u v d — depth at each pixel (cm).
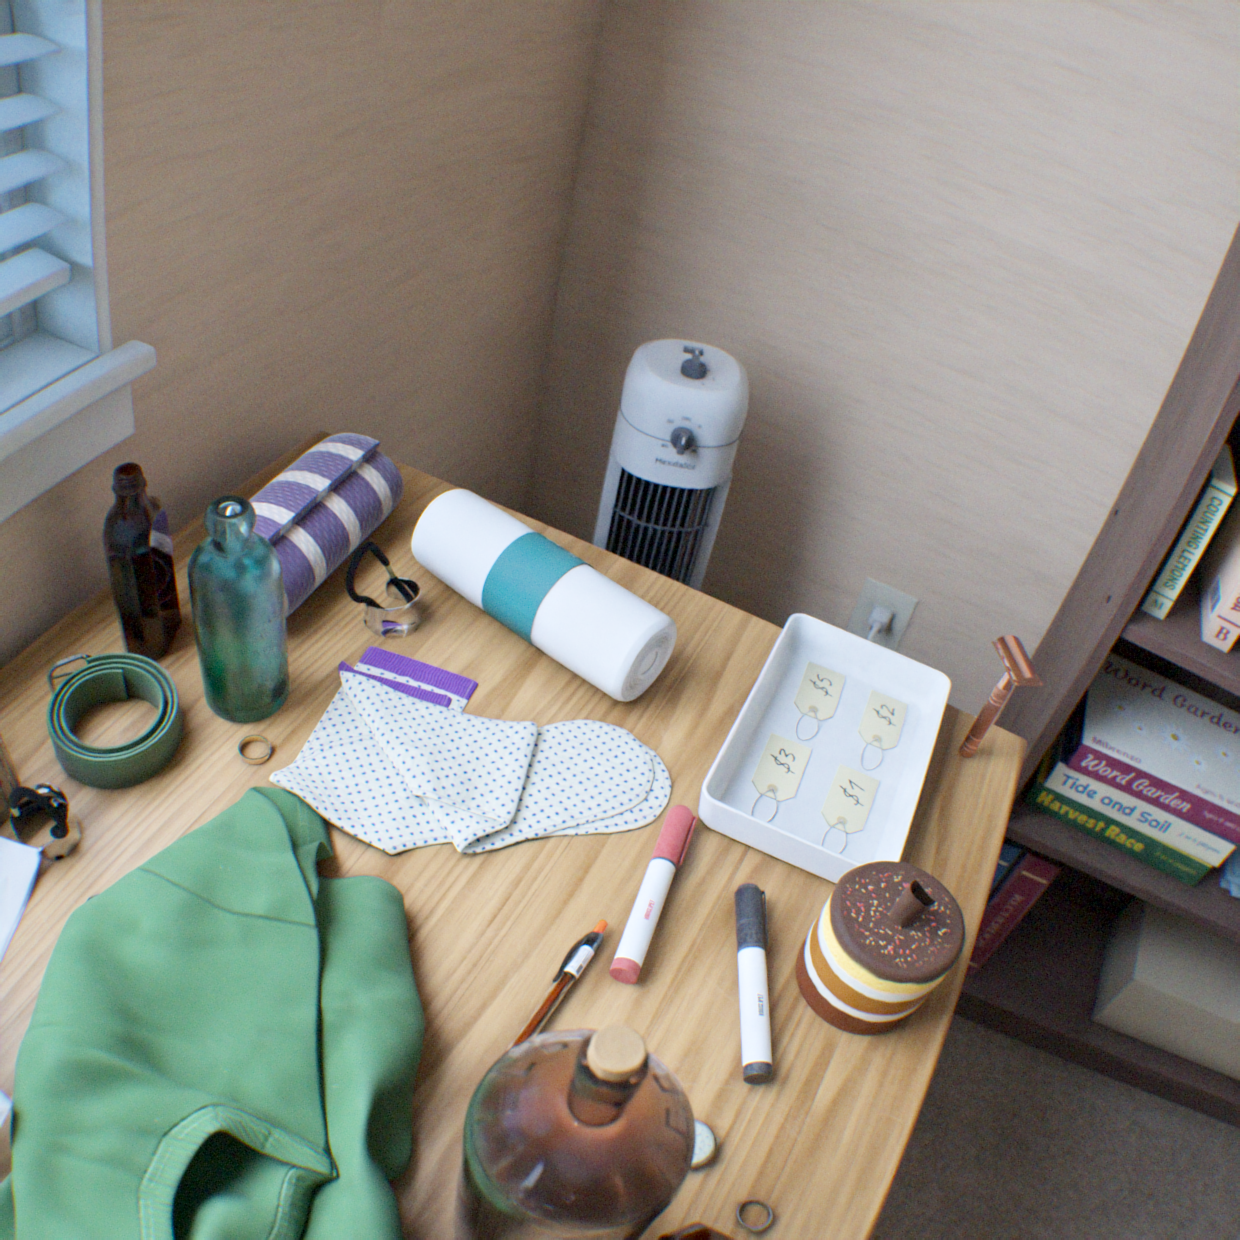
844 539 143.0
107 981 47.6
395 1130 48.6
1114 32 87.5
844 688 81.5
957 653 145.0
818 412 133.6
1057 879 156.4
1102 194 99.5
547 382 150.2
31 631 74.3
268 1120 45.6
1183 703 119.7
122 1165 40.9
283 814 62.6
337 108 79.7
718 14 106.7
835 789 73.3
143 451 78.9
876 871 59.5
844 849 69.5
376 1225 42.0
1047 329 112.5
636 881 65.5
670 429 107.9
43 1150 40.1
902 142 107.2
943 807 74.3
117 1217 39.0
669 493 117.9
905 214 112.5
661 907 62.9
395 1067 49.2
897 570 141.9
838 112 108.4
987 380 120.0
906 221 113.0
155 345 74.4
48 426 63.5
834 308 124.0
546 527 91.1
